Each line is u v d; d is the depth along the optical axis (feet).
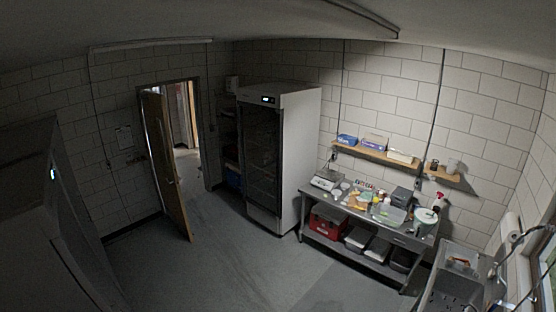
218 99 12.505
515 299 2.865
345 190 8.942
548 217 3.043
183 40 6.475
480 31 2.238
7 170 2.421
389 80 7.541
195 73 10.964
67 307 2.132
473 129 6.057
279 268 8.870
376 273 8.430
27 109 5.478
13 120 5.090
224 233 10.656
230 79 11.558
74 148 7.369
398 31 3.636
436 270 5.112
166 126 7.631
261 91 8.054
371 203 7.430
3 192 1.878
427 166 7.087
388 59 7.319
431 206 7.316
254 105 8.486
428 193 7.678
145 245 9.398
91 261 3.421
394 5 2.049
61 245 2.089
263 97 8.056
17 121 5.236
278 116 7.867
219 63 11.857
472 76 5.628
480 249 6.591
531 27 1.273
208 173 13.305
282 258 9.372
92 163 8.128
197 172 16.006
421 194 7.884
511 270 3.683
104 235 9.073
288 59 10.109
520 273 3.142
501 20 1.466
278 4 1.649
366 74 8.037
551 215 2.985
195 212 11.978
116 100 8.361
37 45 2.330
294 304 7.318
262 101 8.149
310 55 9.320
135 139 9.508
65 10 1.329
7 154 3.001
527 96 4.564
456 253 5.569
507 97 5.030
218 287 7.853
